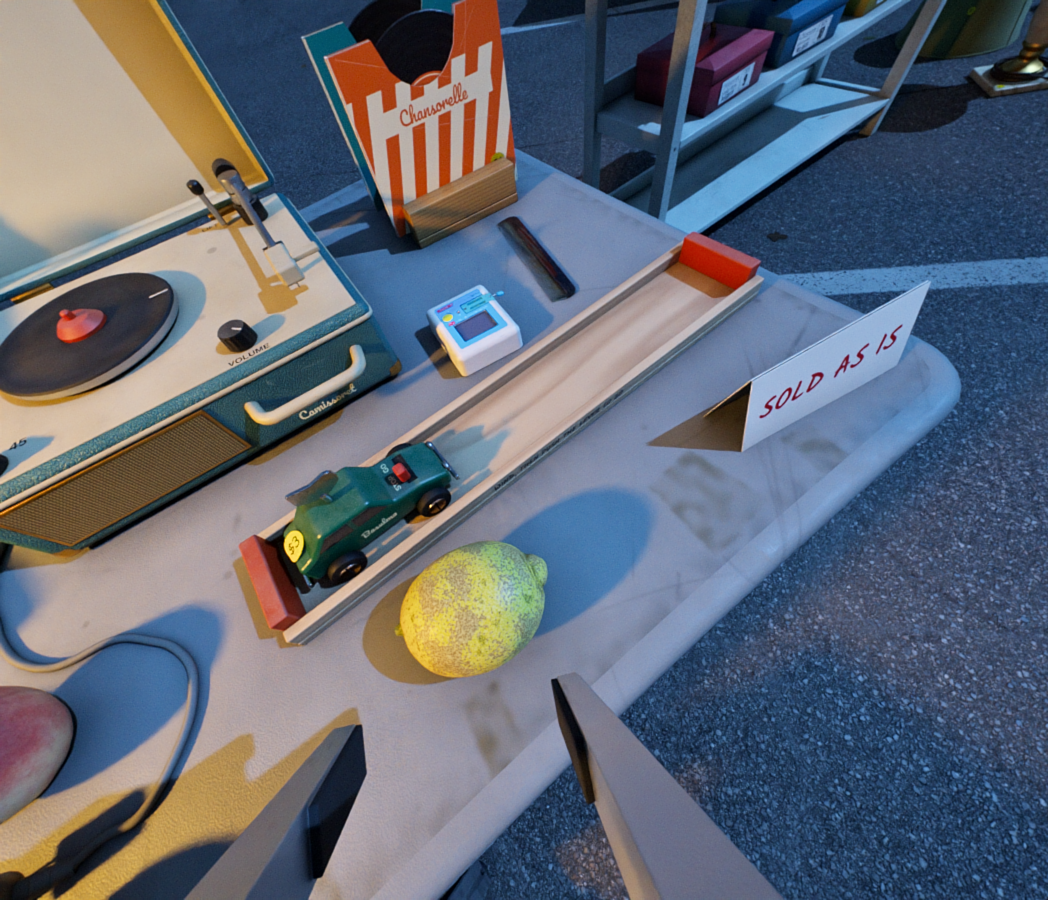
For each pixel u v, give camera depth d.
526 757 0.252
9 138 0.408
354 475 0.302
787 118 1.667
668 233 0.480
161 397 0.328
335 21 3.715
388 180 0.492
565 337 0.404
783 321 0.390
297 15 3.978
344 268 0.546
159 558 0.363
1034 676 0.809
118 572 0.362
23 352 0.362
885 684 0.830
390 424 0.400
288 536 0.303
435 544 0.330
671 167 1.149
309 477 0.382
